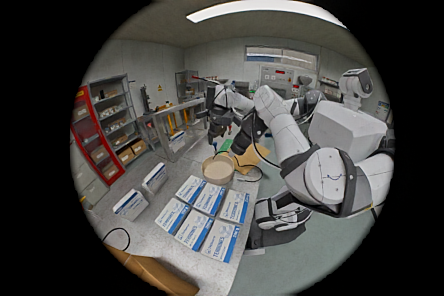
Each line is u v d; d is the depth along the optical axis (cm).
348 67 115.0
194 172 49.1
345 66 118.6
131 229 19.2
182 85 288.0
